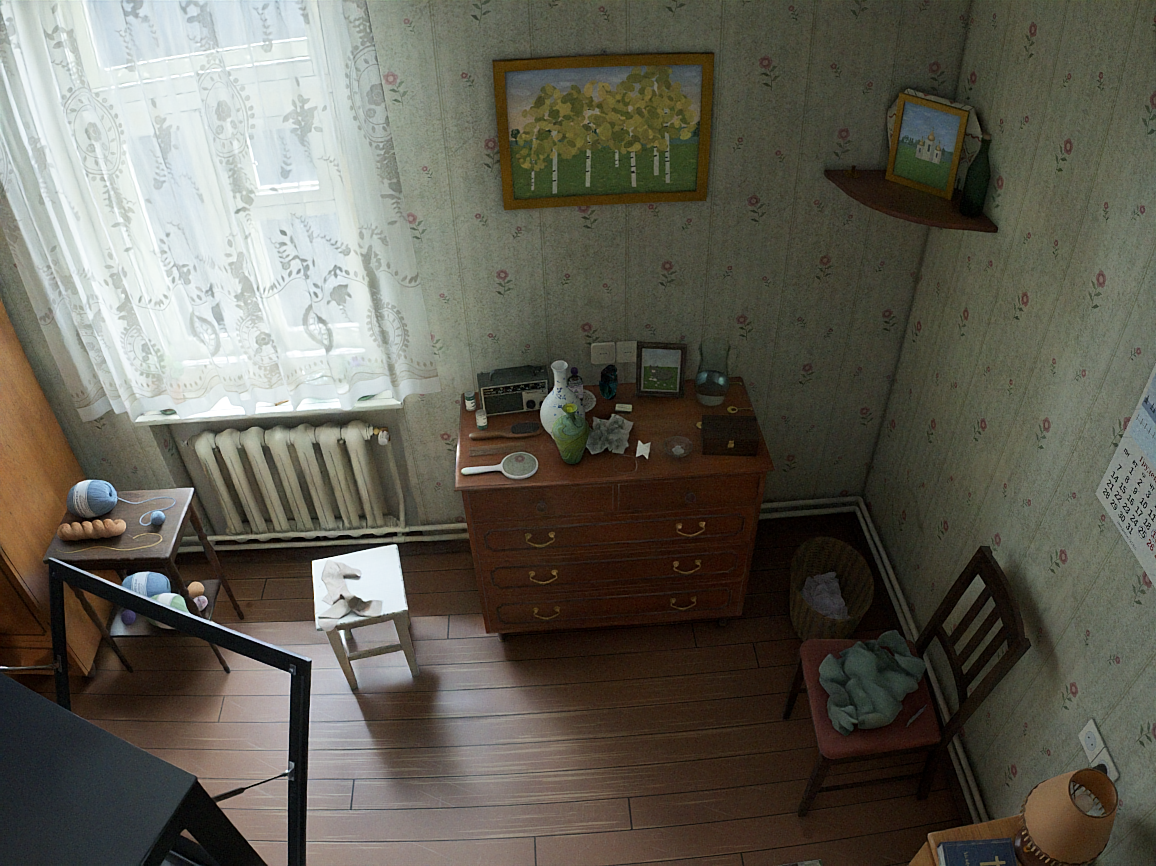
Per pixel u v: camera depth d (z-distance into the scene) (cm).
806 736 272.8
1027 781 208.4
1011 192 206.3
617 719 281.6
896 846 239.5
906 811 248.4
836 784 258.2
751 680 291.5
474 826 252.3
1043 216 192.4
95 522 255.5
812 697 235.7
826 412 308.7
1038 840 156.5
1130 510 165.0
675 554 275.8
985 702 235.5
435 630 312.9
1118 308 165.8
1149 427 157.2
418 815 255.2
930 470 272.8
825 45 219.5
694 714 281.9
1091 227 172.6
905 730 224.4
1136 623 163.1
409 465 313.2
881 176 241.0
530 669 298.6
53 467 274.2
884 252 264.9
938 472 266.6
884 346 290.1
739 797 257.0
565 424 245.0
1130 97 150.8
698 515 264.2
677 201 248.4
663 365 270.6
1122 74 151.9
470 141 233.5
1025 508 212.1
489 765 269.2
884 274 270.5
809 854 240.2
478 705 287.3
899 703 223.5
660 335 281.9
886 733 224.2
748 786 259.9
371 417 313.6
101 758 143.5
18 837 129.1
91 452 299.1
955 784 251.5
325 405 289.8
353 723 281.9
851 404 306.9
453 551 342.6
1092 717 178.9
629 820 252.7
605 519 262.7
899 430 297.6
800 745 270.3
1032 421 206.6
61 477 279.2
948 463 258.8
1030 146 193.8
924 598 281.0
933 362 265.4
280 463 306.2
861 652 236.1
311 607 322.1
